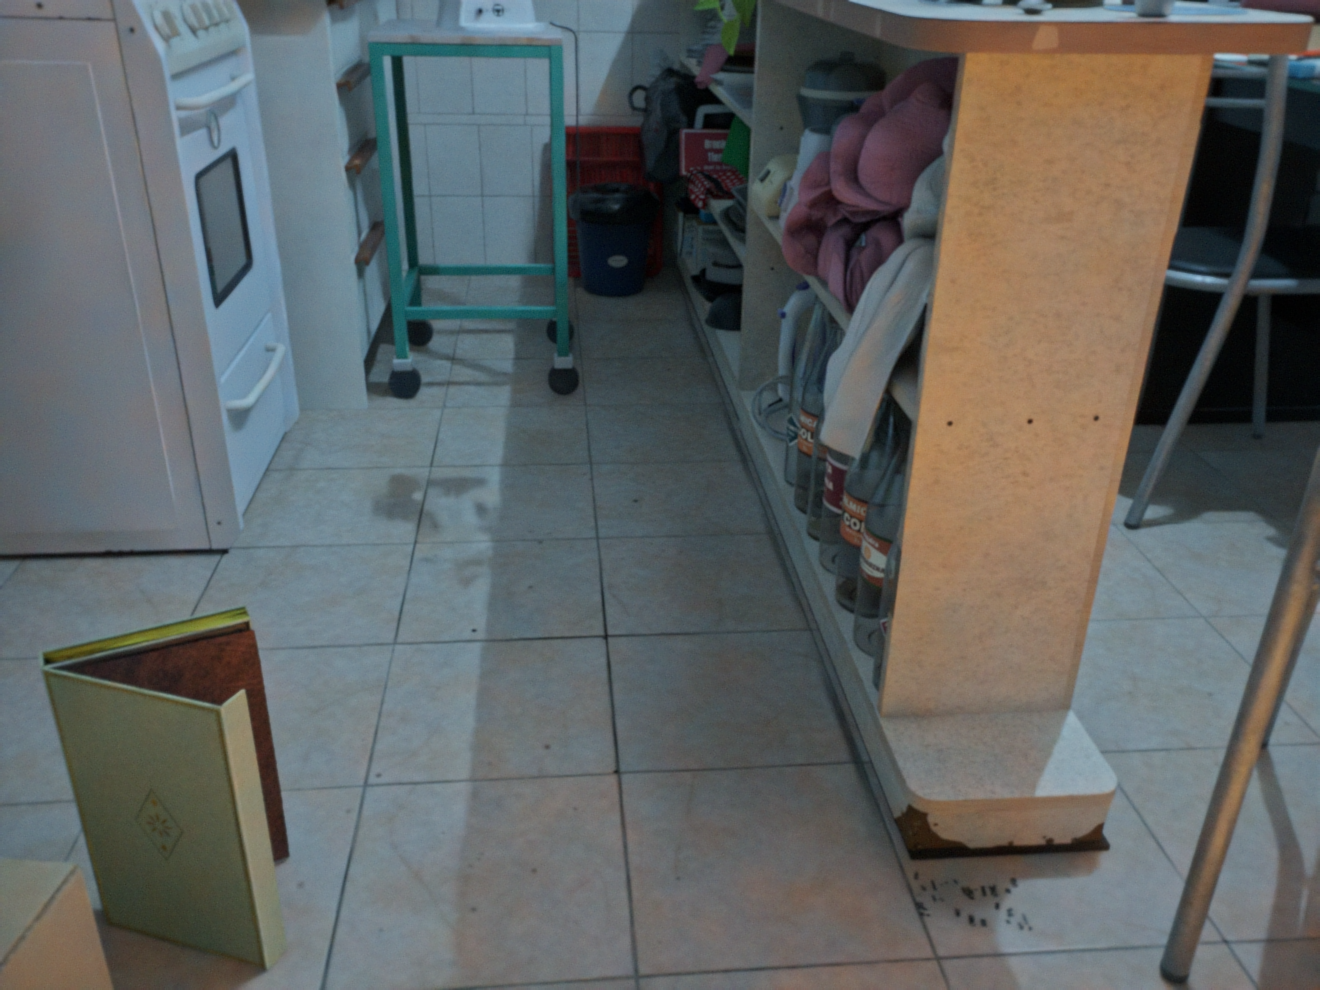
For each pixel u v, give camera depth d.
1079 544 1.312
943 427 1.229
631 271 3.270
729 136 2.963
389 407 2.505
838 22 1.167
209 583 1.829
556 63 2.277
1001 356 1.199
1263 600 1.850
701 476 2.223
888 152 1.391
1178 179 1.134
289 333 2.404
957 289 1.162
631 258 3.249
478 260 3.534
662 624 1.746
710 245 2.950
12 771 1.420
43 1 1.529
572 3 3.241
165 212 1.659
